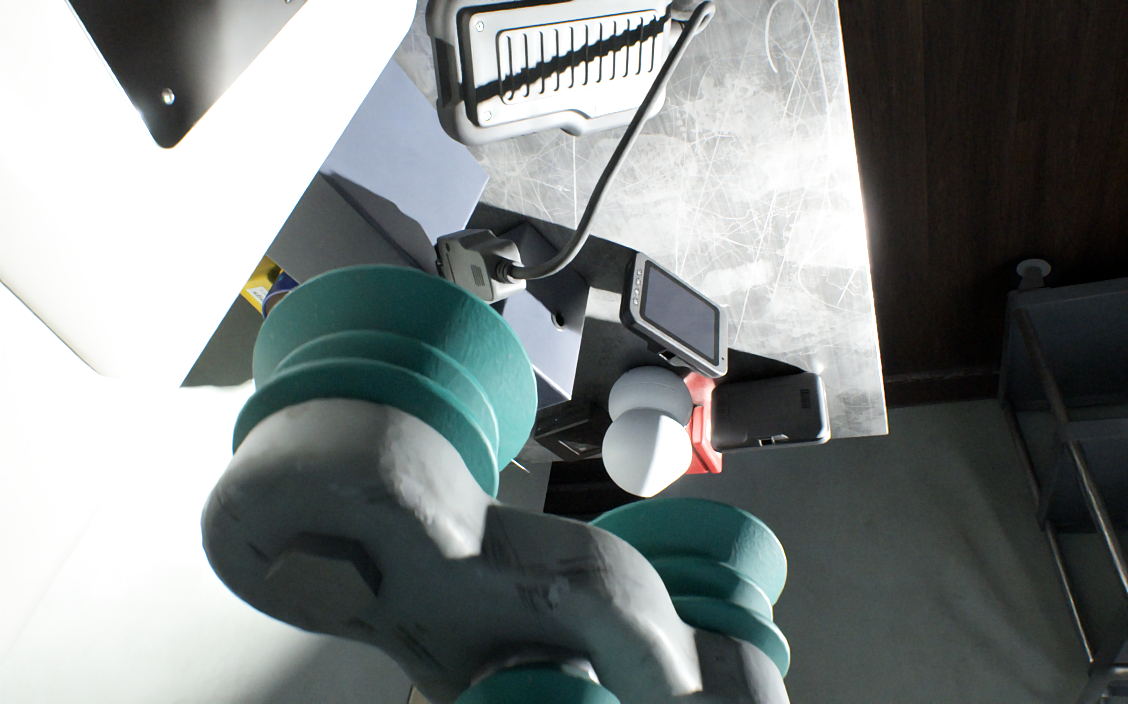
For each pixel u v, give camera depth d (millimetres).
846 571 1599
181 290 128
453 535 52
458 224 388
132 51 107
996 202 1361
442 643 59
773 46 349
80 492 119
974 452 1649
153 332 123
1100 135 1216
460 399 64
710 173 418
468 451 60
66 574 450
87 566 462
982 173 1314
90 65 100
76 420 116
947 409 1747
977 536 1527
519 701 54
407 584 54
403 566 53
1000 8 1074
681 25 330
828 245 450
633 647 59
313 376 56
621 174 429
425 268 353
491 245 307
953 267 1514
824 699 1452
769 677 71
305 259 361
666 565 79
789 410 536
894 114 1245
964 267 1509
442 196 382
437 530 51
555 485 2762
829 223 435
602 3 287
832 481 1756
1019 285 1406
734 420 554
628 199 445
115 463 127
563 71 291
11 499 105
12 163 91
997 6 1072
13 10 87
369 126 347
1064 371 1517
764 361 560
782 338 533
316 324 66
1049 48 1111
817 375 552
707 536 82
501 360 69
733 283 492
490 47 266
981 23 1096
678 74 369
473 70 267
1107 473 1255
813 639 1536
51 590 440
